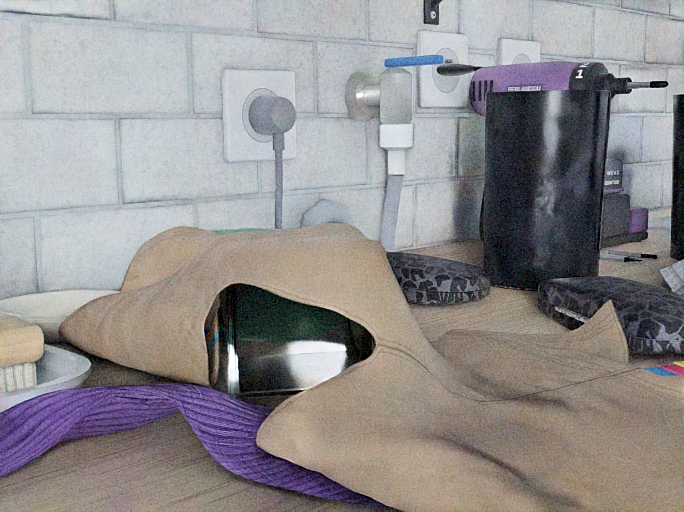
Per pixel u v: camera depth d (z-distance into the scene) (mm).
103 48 727
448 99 1027
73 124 714
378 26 944
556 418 403
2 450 369
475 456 322
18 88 681
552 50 1175
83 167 724
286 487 347
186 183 794
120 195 752
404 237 1006
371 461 326
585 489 337
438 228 1046
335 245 466
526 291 753
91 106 723
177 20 772
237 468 360
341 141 923
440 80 1013
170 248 618
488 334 593
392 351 413
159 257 623
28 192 693
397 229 996
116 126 743
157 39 761
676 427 388
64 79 705
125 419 400
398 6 963
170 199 786
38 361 506
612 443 371
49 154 702
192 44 786
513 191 748
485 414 416
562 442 373
